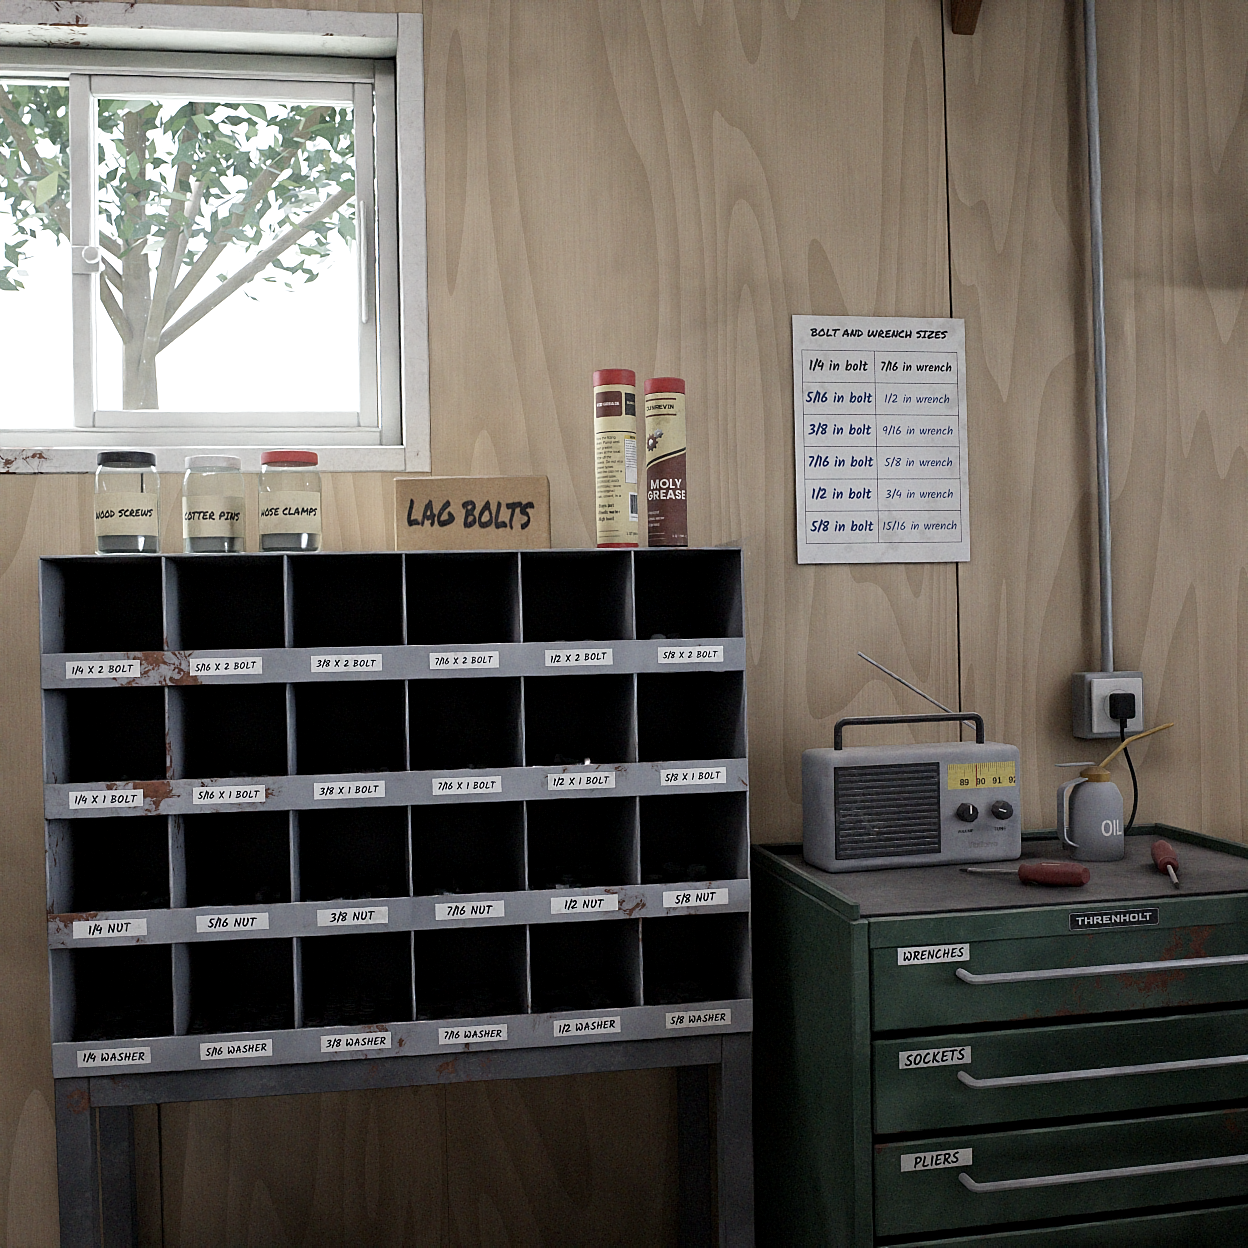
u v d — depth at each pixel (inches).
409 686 79.86
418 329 80.75
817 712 84.96
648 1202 83.13
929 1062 65.46
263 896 72.30
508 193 81.81
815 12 85.03
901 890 70.78
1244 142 89.98
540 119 82.13
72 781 71.10
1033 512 87.38
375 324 83.56
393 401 83.38
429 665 68.35
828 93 85.15
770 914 78.36
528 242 82.00
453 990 77.91
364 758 79.42
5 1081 76.94
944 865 77.63
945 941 65.54
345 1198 80.11
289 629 68.61
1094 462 88.09
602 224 82.76
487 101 81.60
